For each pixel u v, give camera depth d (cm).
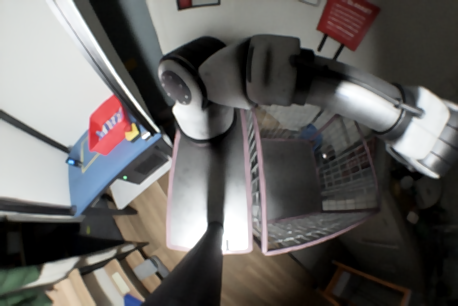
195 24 67.5
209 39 15.1
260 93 12.1
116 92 25.9
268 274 80.6
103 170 45.9
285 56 8.9
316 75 8.9
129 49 52.0
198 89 16.5
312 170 66.5
